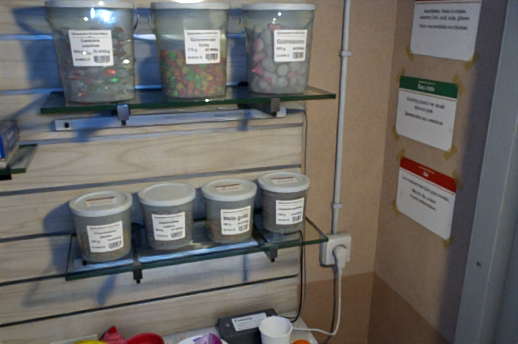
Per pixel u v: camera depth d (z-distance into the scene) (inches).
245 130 43.51
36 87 36.91
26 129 37.60
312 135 46.63
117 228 35.63
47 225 40.40
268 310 48.70
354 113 47.34
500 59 28.90
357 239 52.26
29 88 36.78
